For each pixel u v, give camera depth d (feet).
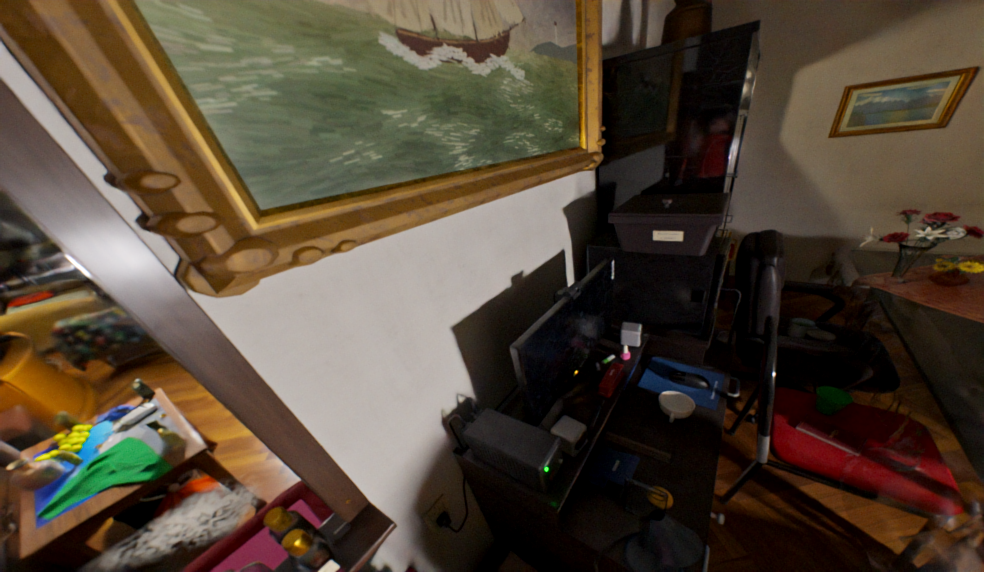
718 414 3.090
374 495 2.198
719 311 8.118
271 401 1.263
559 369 2.744
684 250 3.110
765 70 6.816
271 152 1.331
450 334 2.517
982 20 5.232
